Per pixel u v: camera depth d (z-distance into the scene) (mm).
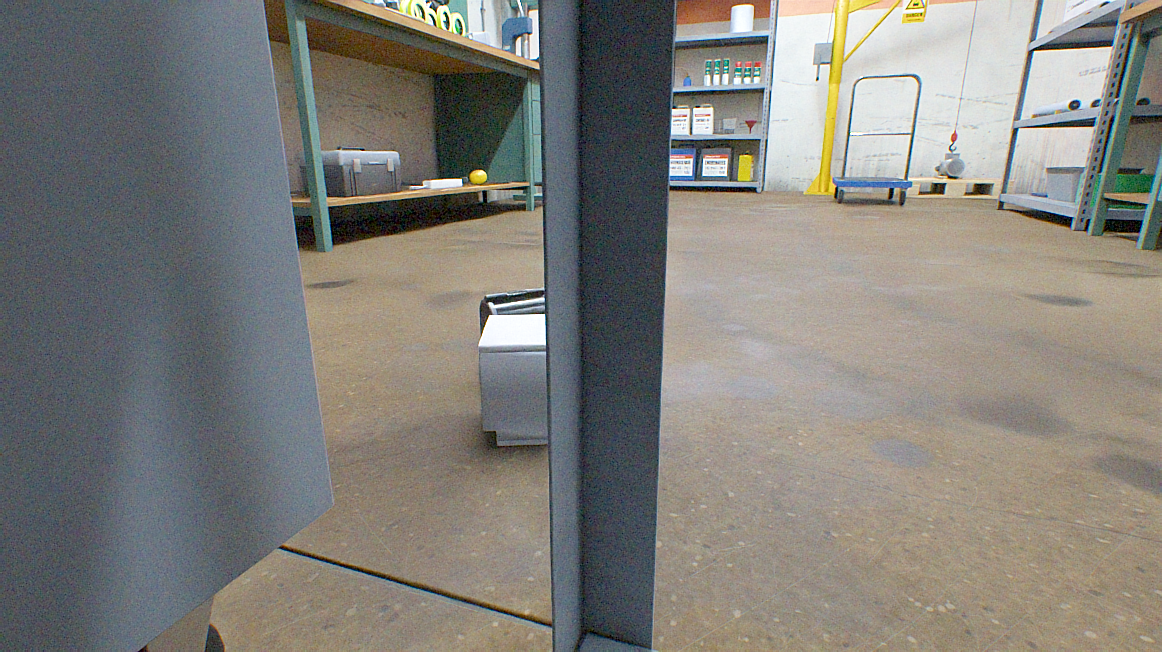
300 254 2074
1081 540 519
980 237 2452
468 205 4178
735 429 732
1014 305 1335
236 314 281
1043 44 3426
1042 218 3189
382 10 2200
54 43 204
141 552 249
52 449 214
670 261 1912
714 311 1292
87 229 219
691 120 5974
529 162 3621
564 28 206
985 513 559
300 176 2838
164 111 241
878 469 638
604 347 252
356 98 3140
